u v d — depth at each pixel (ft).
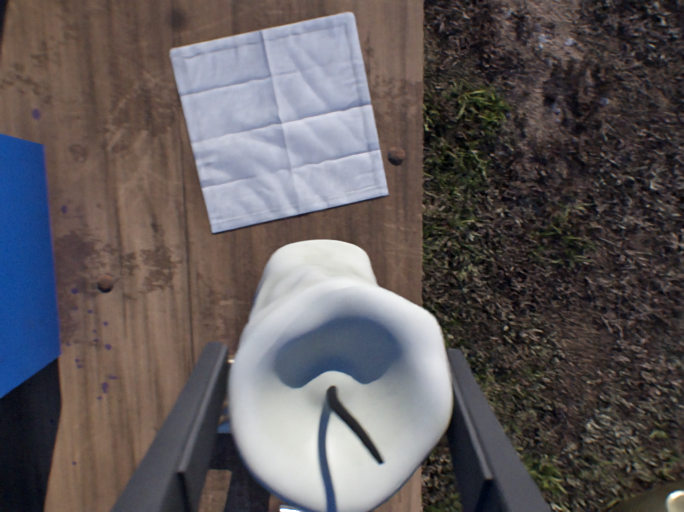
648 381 3.514
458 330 3.397
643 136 3.290
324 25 1.317
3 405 1.402
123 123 1.326
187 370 1.413
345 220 1.383
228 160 1.347
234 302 1.396
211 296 1.392
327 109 1.343
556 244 3.333
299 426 0.300
